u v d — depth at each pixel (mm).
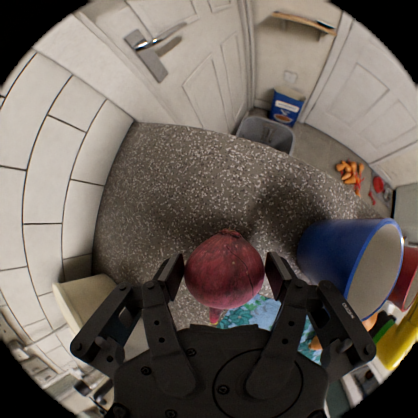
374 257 59
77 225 168
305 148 909
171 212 171
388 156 396
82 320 93
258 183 147
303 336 119
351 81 230
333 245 70
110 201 202
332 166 843
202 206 162
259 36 289
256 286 90
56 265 128
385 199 616
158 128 182
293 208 137
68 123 90
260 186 146
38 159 69
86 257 200
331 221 95
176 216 169
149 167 182
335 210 122
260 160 147
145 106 193
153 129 184
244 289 85
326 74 317
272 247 142
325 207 126
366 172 721
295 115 754
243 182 151
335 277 55
